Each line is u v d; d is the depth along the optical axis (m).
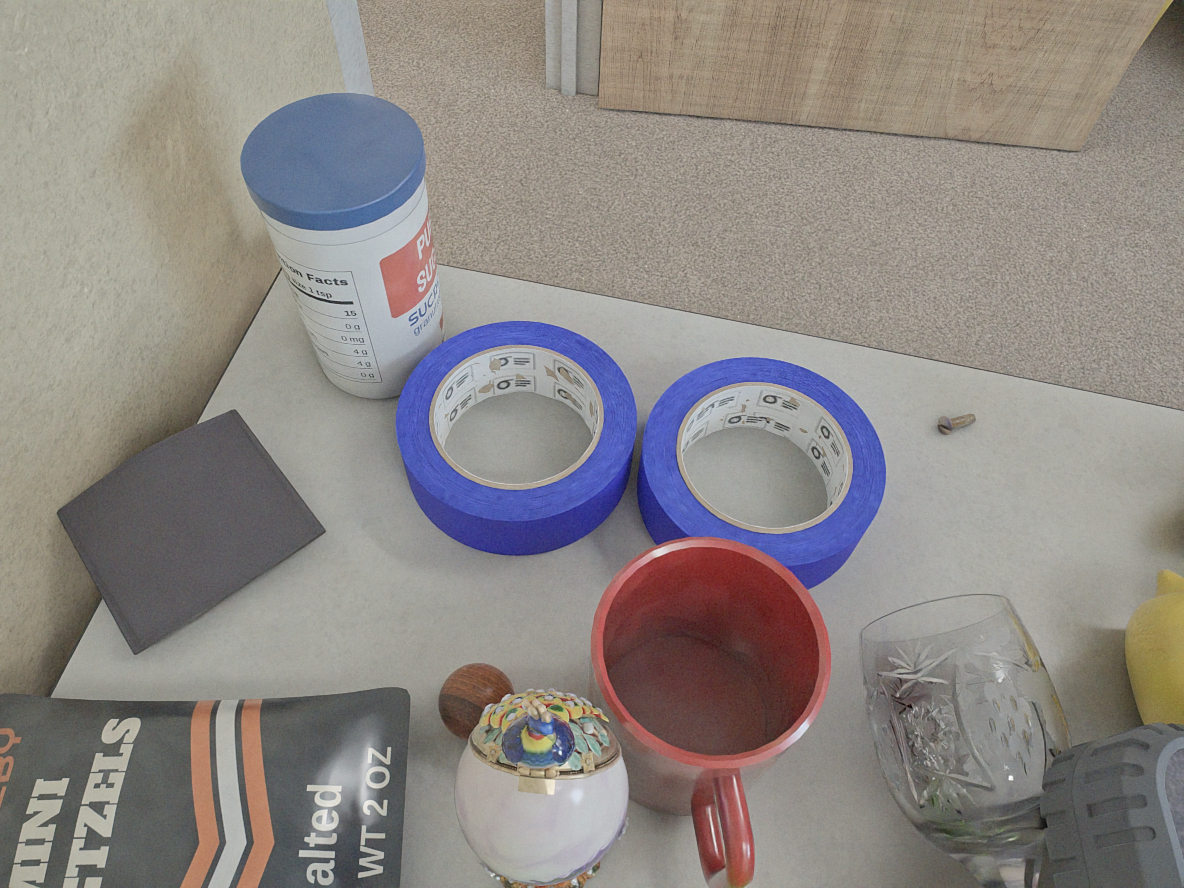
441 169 1.638
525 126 1.709
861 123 1.710
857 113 1.692
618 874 0.352
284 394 0.468
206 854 0.317
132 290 0.435
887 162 1.689
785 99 1.680
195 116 0.455
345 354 0.434
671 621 0.384
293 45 0.537
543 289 0.512
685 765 0.285
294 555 0.420
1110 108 1.807
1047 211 1.634
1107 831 0.273
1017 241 1.589
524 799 0.251
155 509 0.404
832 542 0.393
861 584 0.422
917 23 1.527
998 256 1.568
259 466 0.424
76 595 0.439
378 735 0.358
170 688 0.385
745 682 0.389
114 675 0.387
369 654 0.396
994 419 0.474
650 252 1.543
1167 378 1.436
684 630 0.393
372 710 0.363
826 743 0.382
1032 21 1.503
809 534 0.395
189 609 0.393
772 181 1.649
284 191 0.357
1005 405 0.480
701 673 0.390
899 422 0.471
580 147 1.681
